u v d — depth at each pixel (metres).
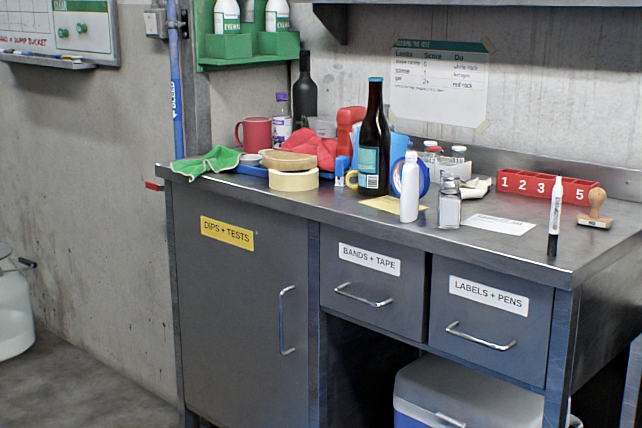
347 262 1.537
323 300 1.613
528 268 1.218
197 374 2.028
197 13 1.946
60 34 2.365
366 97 2.047
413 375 1.665
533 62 1.687
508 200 1.572
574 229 1.377
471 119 1.830
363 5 1.986
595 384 2.028
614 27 1.547
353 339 1.768
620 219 1.439
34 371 2.663
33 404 2.449
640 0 1.340
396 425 1.698
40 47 2.518
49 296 2.925
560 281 1.183
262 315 1.773
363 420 1.872
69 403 2.455
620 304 1.388
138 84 2.183
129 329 2.537
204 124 2.048
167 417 2.375
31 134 2.731
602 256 1.253
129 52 2.180
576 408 2.085
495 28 1.734
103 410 2.414
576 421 1.687
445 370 1.687
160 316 2.379
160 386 2.475
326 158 1.713
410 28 1.898
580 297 1.226
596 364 1.354
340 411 1.788
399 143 1.659
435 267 1.381
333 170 1.709
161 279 2.327
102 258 2.561
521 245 1.288
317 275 1.609
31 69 2.623
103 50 2.252
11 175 2.928
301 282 1.650
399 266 1.441
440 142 1.866
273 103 2.234
